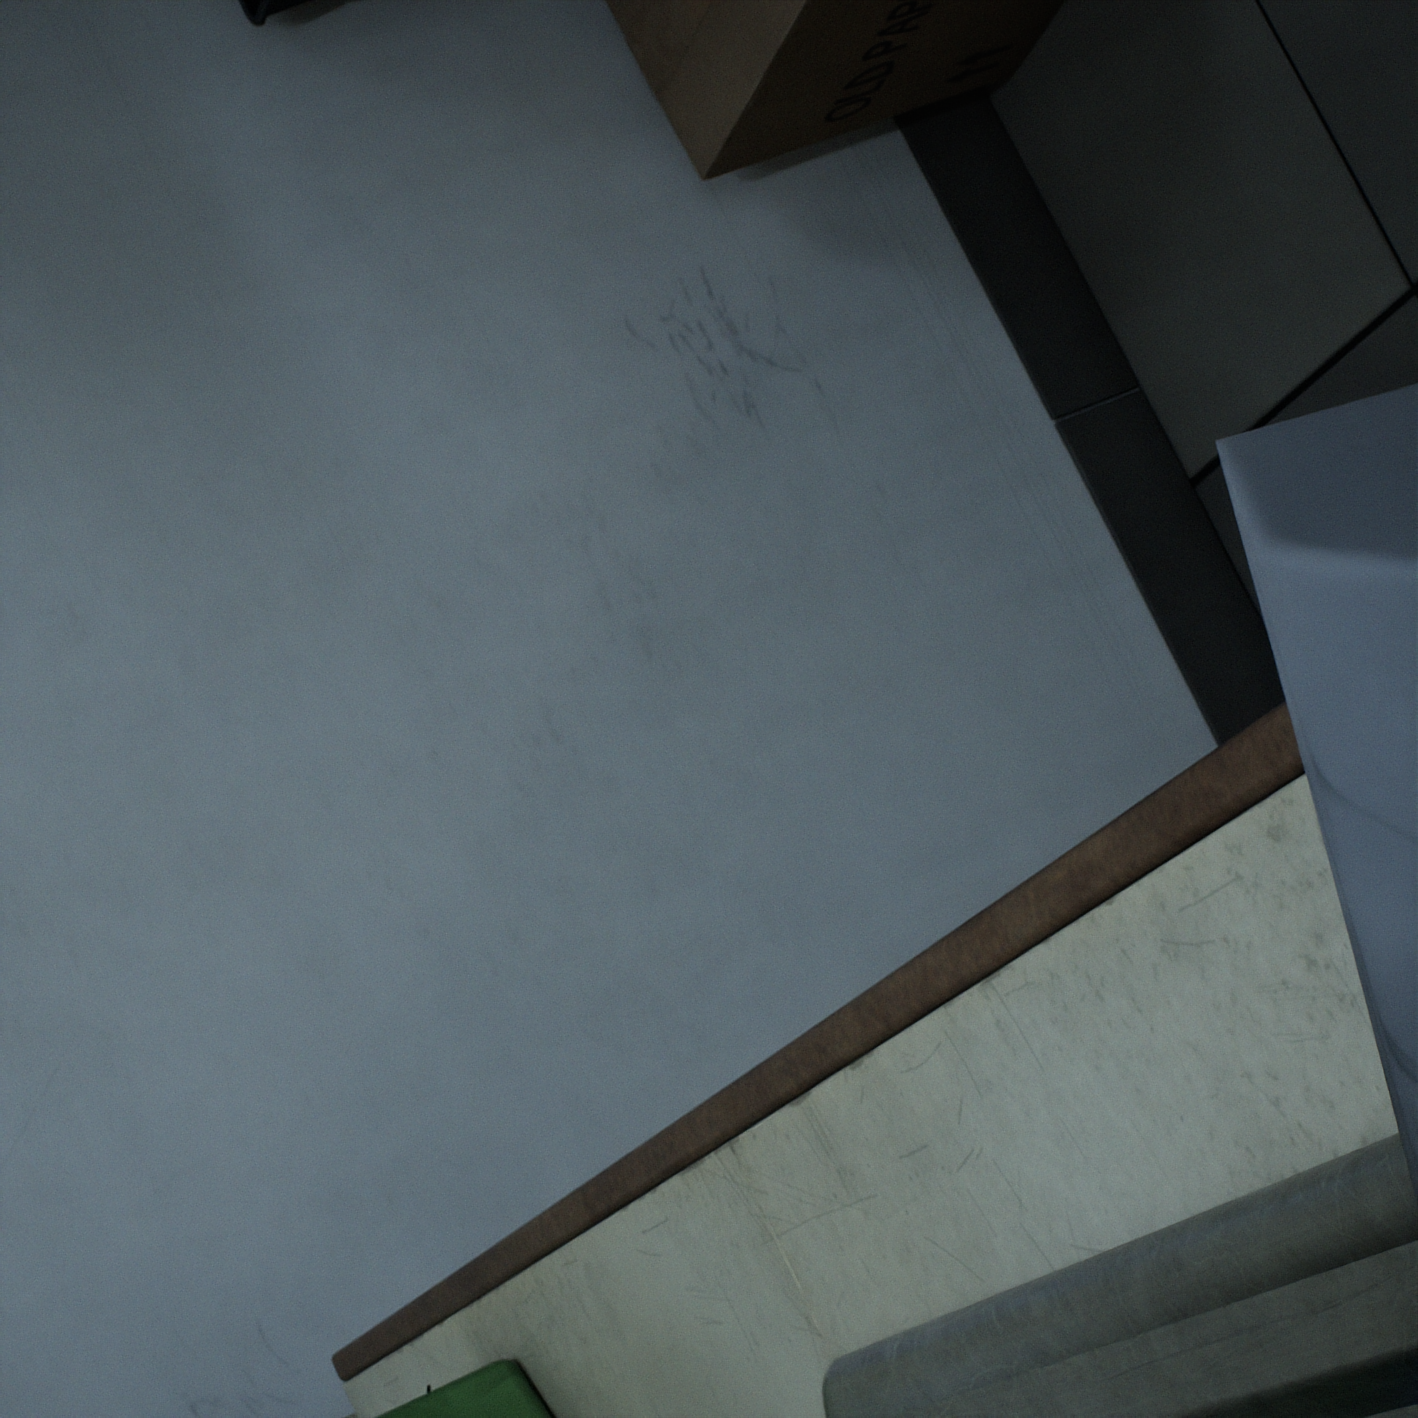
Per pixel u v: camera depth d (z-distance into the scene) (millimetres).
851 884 2136
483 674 2112
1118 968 648
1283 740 564
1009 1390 764
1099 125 2183
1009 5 2121
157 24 2165
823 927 2125
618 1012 2082
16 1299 1958
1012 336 2249
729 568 2167
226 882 2044
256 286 2138
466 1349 1171
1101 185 2209
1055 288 2265
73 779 2037
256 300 2136
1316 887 573
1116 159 2181
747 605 2164
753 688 2152
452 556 2126
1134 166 2166
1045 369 2248
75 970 2010
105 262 2118
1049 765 2187
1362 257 1988
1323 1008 586
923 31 2097
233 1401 1973
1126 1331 698
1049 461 2239
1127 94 2140
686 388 2190
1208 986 619
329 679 2088
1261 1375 652
